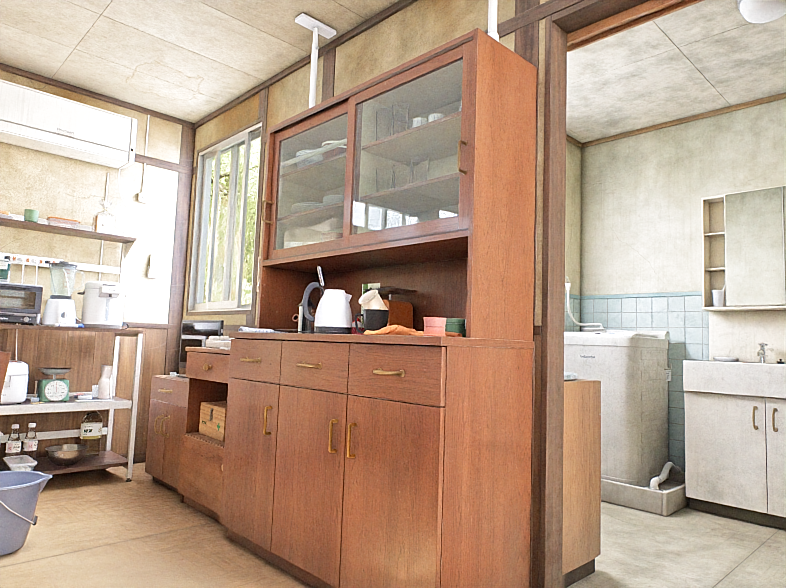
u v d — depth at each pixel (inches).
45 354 135.32
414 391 65.01
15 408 114.74
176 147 160.00
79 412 140.00
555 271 76.32
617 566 89.43
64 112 132.89
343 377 74.65
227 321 139.71
